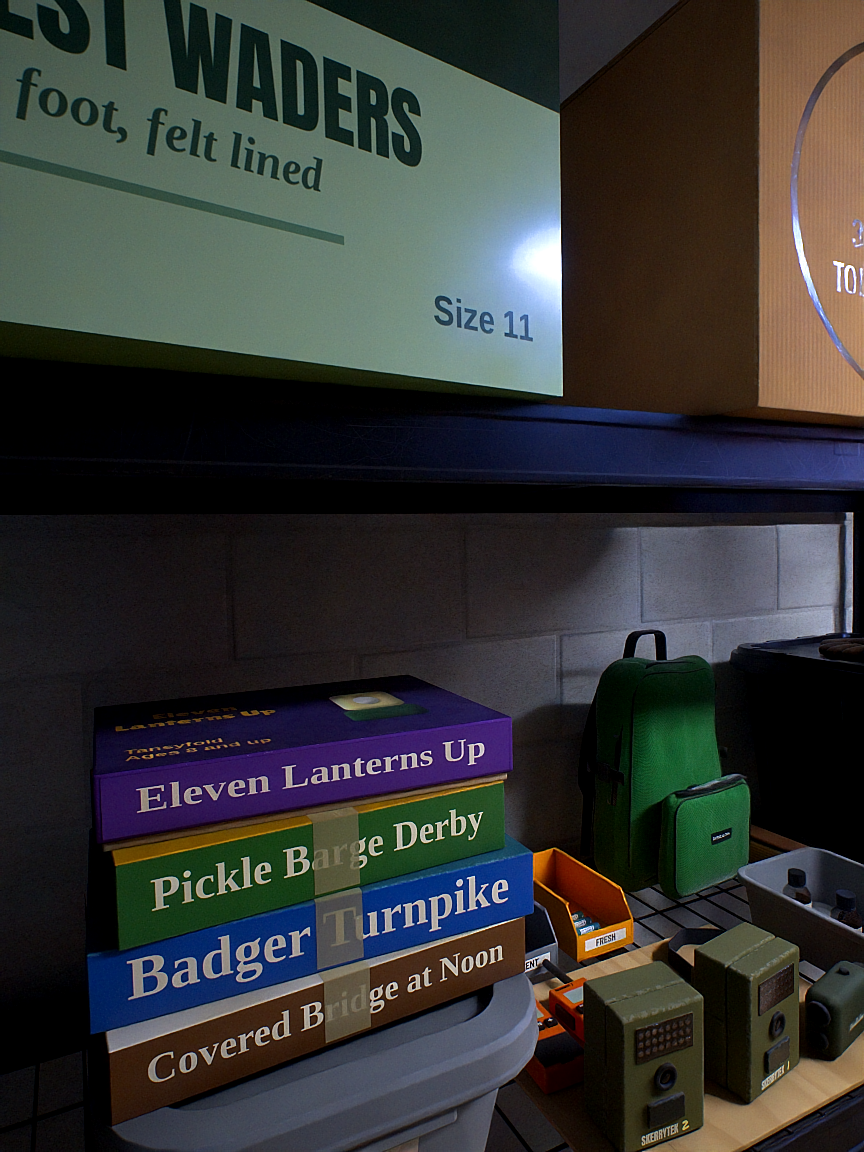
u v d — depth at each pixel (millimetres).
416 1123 556
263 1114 517
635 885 1208
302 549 1138
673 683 1228
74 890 1008
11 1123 984
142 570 1033
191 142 388
